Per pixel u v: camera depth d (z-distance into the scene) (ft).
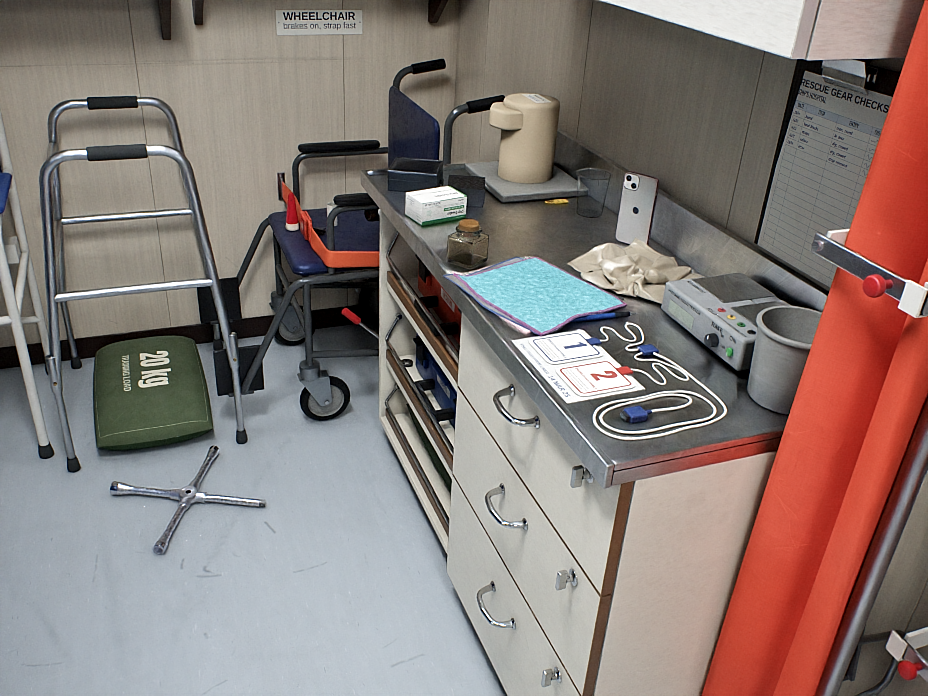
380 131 9.029
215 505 7.130
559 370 4.190
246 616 6.110
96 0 7.526
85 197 8.292
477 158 8.759
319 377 7.971
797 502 3.724
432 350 6.197
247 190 8.826
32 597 6.163
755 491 3.927
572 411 3.900
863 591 3.778
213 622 6.048
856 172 4.110
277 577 6.456
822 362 3.411
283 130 8.660
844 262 3.078
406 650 5.919
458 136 9.183
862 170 4.076
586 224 5.982
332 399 8.159
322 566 6.580
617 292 5.014
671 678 4.448
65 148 8.016
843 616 3.918
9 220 8.146
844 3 2.814
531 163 6.418
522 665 4.990
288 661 5.788
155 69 7.964
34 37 7.494
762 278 4.804
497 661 5.407
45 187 6.329
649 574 3.945
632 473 3.565
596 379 4.134
